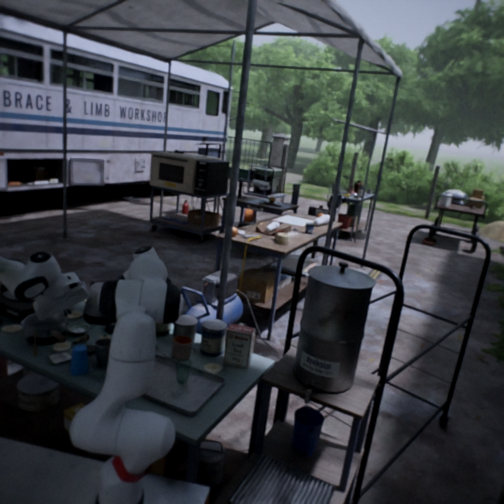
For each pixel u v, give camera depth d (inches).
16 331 75.02
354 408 59.81
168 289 45.65
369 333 163.91
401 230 370.23
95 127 296.86
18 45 329.63
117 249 225.57
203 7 203.74
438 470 98.25
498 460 103.96
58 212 286.39
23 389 85.43
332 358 60.66
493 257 313.13
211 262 223.58
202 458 69.61
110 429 41.54
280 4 159.09
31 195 326.94
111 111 306.23
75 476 54.05
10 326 76.21
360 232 341.59
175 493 53.40
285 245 146.80
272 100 857.77
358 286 58.32
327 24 163.32
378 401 70.82
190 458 57.96
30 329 71.31
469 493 92.73
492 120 870.30
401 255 286.13
